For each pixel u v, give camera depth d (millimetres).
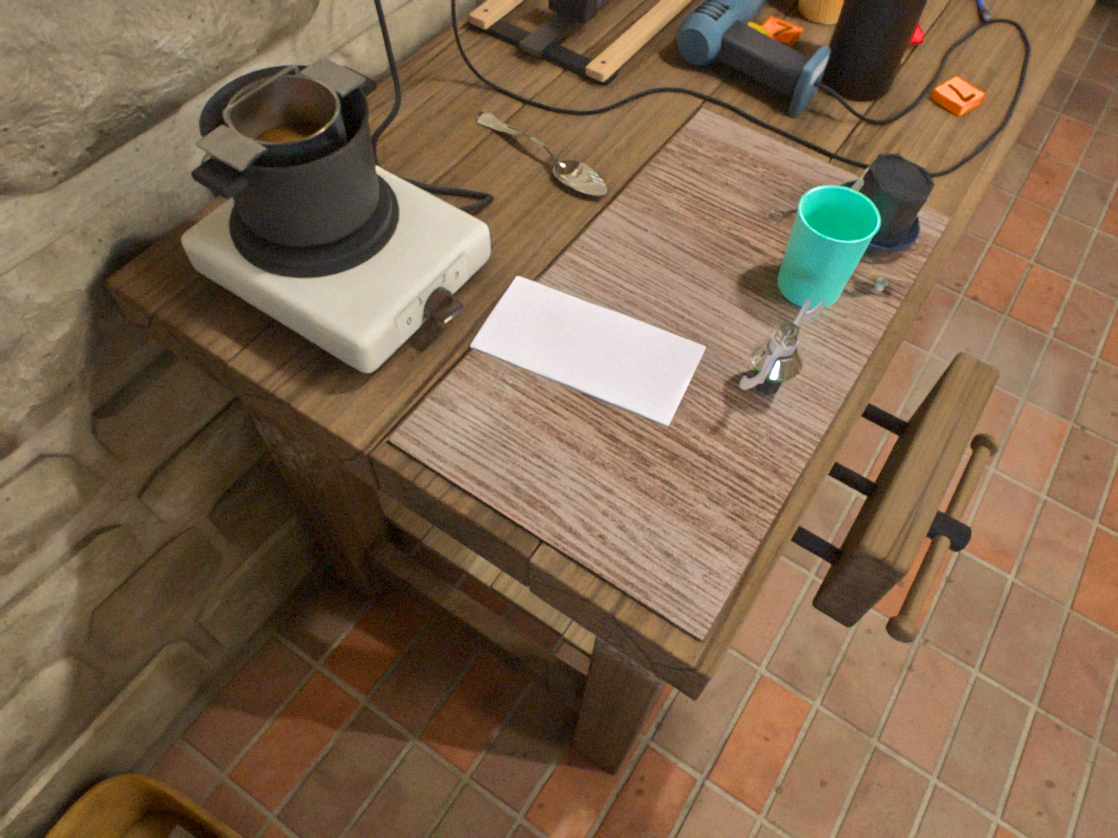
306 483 1156
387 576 1409
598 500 685
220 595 1315
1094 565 1649
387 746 1401
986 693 1499
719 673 1495
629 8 1092
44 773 1156
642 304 805
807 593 1588
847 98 1003
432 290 741
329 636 1498
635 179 904
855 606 752
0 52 635
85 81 703
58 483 900
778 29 1058
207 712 1418
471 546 723
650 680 897
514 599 1323
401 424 722
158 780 1223
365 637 1501
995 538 1672
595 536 667
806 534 788
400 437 710
